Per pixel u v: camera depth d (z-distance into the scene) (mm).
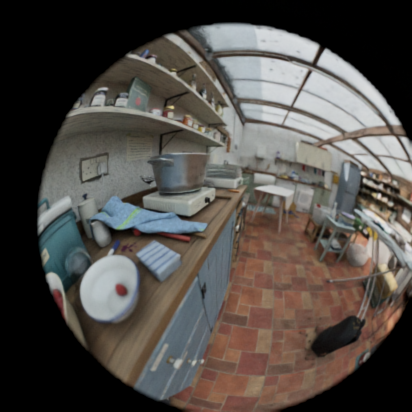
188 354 221
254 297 1022
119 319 70
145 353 64
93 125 117
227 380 284
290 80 712
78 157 137
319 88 597
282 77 705
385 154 689
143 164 555
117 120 201
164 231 299
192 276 239
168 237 323
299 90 836
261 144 3336
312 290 1032
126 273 158
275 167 3532
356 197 2745
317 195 3015
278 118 2228
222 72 801
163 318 131
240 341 619
